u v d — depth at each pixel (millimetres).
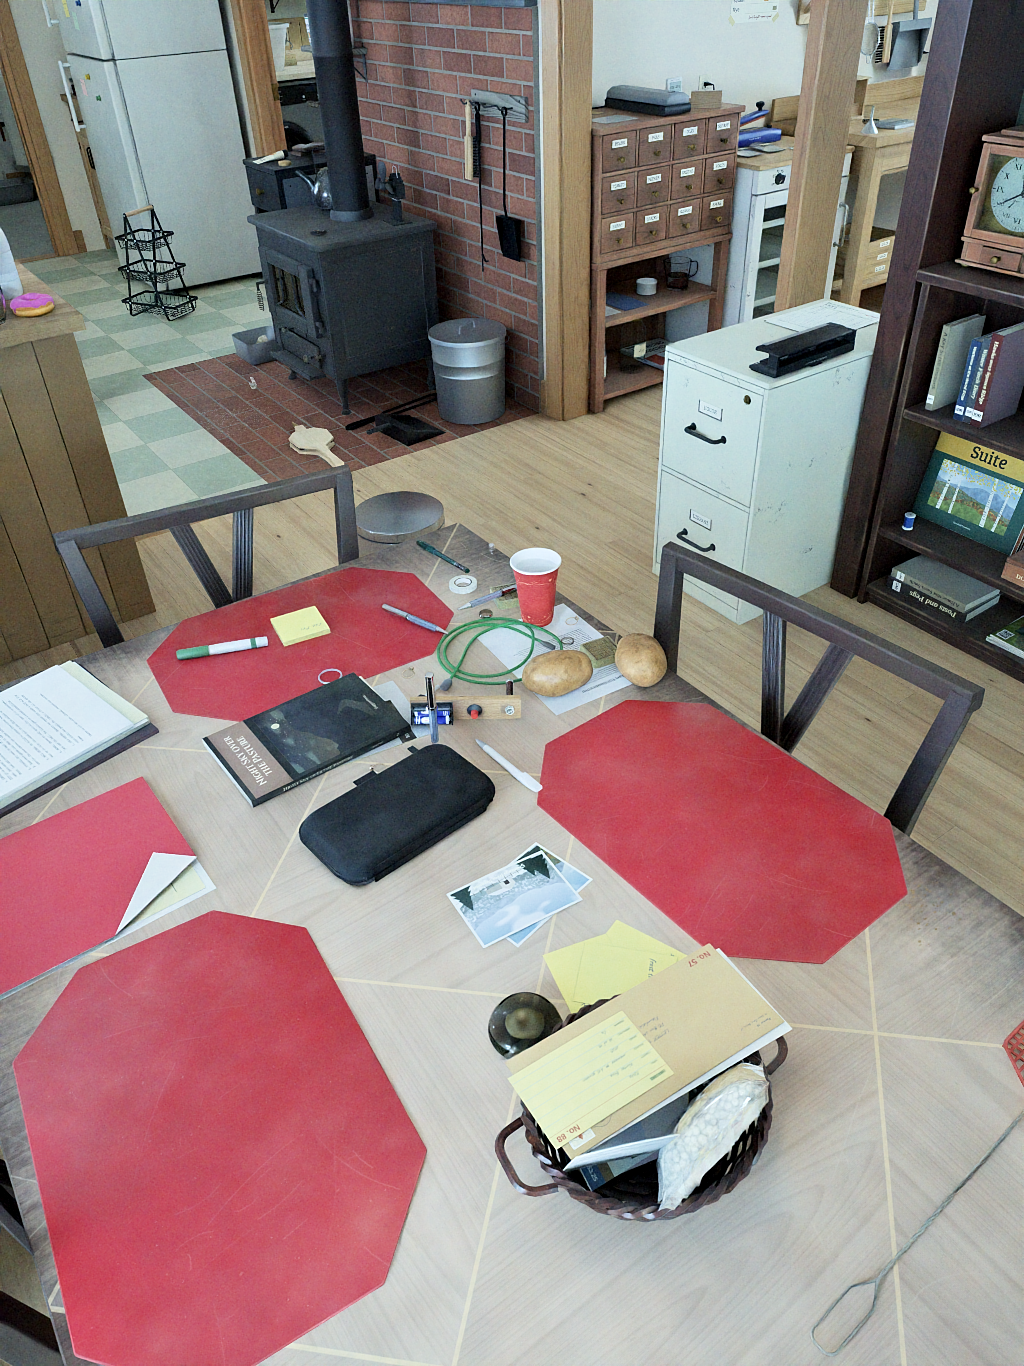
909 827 1318
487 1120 937
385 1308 813
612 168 3635
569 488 3628
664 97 3659
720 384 2593
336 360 4083
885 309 2520
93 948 1113
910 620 2859
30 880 1189
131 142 5268
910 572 2842
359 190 4039
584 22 3326
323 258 3847
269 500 1732
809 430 2637
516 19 3419
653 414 4142
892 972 1052
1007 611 2775
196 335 5177
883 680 2661
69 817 1272
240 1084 973
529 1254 842
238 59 5370
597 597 3037
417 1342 792
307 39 6807
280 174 4308
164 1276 836
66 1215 879
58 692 1454
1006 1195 866
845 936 1088
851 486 2818
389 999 1047
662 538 3033
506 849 1211
